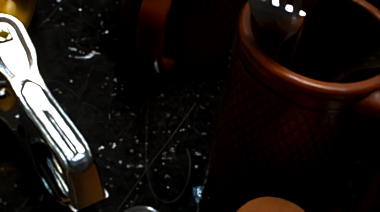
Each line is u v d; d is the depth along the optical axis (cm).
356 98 37.0
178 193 46.2
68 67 52.5
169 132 49.6
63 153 41.5
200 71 53.9
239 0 51.3
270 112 38.6
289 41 44.5
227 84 42.0
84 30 55.4
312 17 43.3
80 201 42.0
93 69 52.7
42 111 43.4
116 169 46.8
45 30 54.8
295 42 42.8
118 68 53.1
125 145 48.3
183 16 49.5
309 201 42.8
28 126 43.6
